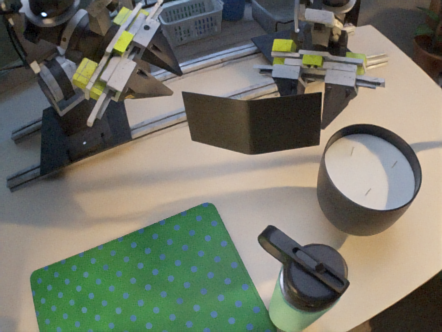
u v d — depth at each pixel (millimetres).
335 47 421
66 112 620
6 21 476
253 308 480
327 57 413
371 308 456
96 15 311
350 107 710
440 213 534
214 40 2235
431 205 547
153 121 693
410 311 1084
